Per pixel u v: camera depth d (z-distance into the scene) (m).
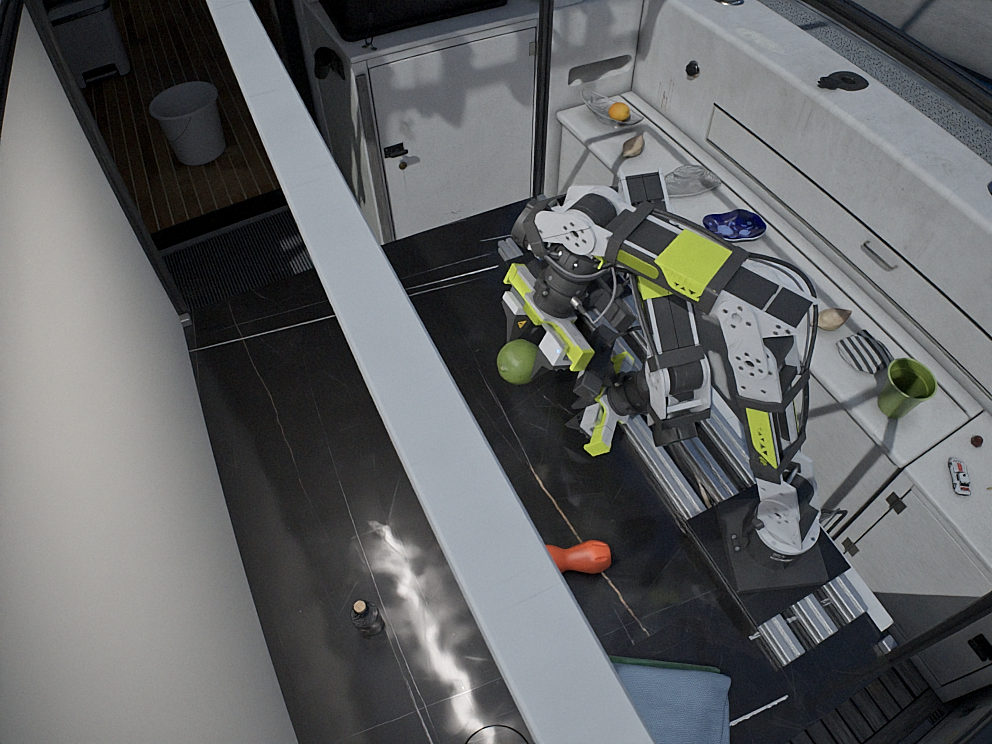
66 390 0.539
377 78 1.799
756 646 0.928
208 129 2.697
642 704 0.861
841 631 0.938
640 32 2.110
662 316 0.873
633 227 0.747
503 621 0.242
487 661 0.919
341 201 0.383
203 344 1.257
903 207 1.498
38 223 0.602
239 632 0.806
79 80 3.238
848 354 1.559
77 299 0.657
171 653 0.545
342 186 0.391
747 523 0.963
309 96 2.372
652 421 0.926
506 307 0.944
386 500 1.067
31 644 0.331
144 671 0.471
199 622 0.662
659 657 0.922
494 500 0.271
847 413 1.540
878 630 0.936
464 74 1.925
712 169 2.008
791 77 1.652
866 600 0.968
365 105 1.828
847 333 1.618
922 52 0.553
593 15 1.975
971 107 0.529
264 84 0.465
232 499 1.063
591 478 1.093
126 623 0.477
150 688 0.468
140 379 0.810
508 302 0.936
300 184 0.393
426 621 0.952
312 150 0.414
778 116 1.741
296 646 0.926
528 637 0.238
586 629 0.240
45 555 0.392
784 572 0.943
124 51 3.302
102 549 0.490
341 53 1.776
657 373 0.872
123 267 0.930
